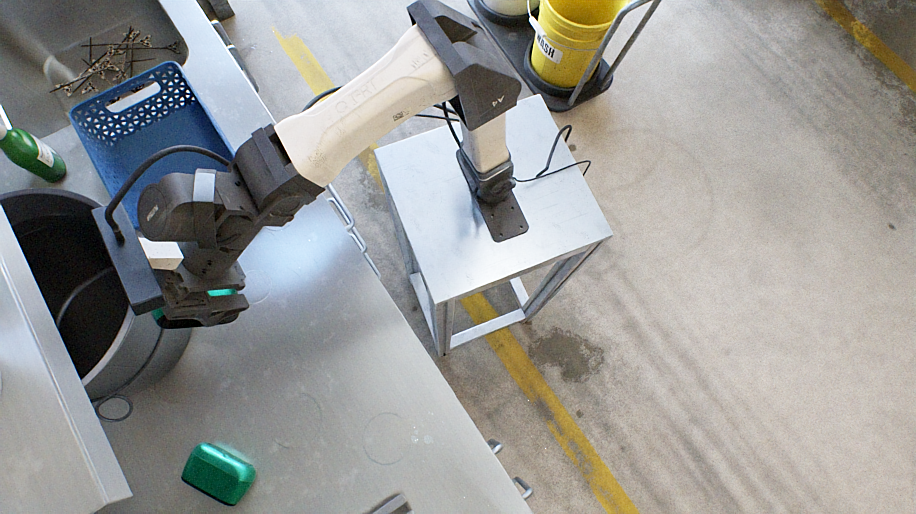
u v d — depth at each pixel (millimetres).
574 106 1943
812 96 2092
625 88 2080
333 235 899
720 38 2171
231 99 979
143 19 1335
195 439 789
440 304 864
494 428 1657
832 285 1840
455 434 801
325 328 847
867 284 1845
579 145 1992
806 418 1693
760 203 1934
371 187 1913
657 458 1642
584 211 906
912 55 2170
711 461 1643
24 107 1057
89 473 318
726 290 1824
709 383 1720
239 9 2152
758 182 1962
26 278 375
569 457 1636
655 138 2011
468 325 1760
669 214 1910
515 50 2005
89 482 316
